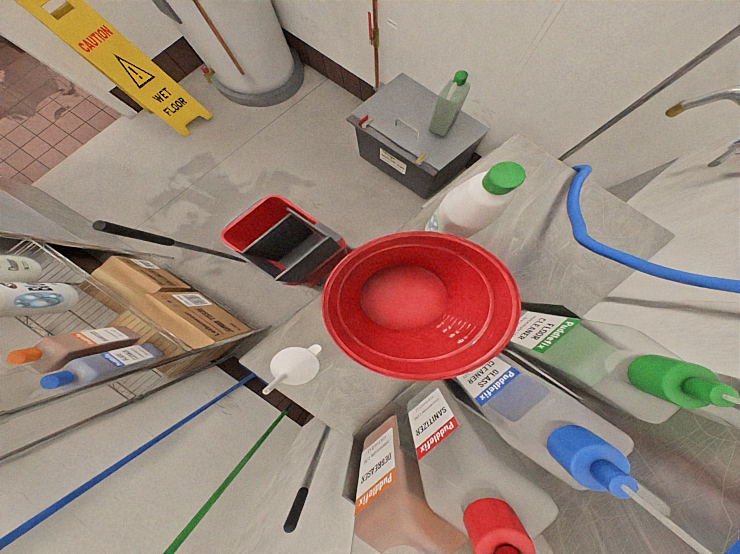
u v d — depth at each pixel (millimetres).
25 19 927
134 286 1027
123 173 1364
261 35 1076
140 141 1374
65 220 1177
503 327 242
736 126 600
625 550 178
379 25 926
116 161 1368
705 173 547
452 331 331
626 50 598
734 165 495
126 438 681
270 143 1372
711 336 260
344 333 257
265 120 1380
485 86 888
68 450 587
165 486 638
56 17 876
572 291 424
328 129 1376
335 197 1354
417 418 332
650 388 184
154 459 677
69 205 1354
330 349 420
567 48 660
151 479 634
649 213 570
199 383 1005
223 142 1373
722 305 279
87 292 1026
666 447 209
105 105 1387
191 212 1351
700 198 481
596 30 599
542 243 429
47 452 563
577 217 384
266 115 1382
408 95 1018
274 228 755
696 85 580
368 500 263
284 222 766
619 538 184
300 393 415
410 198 1353
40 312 704
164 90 1171
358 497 279
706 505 170
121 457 637
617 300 403
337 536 394
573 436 185
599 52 630
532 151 439
